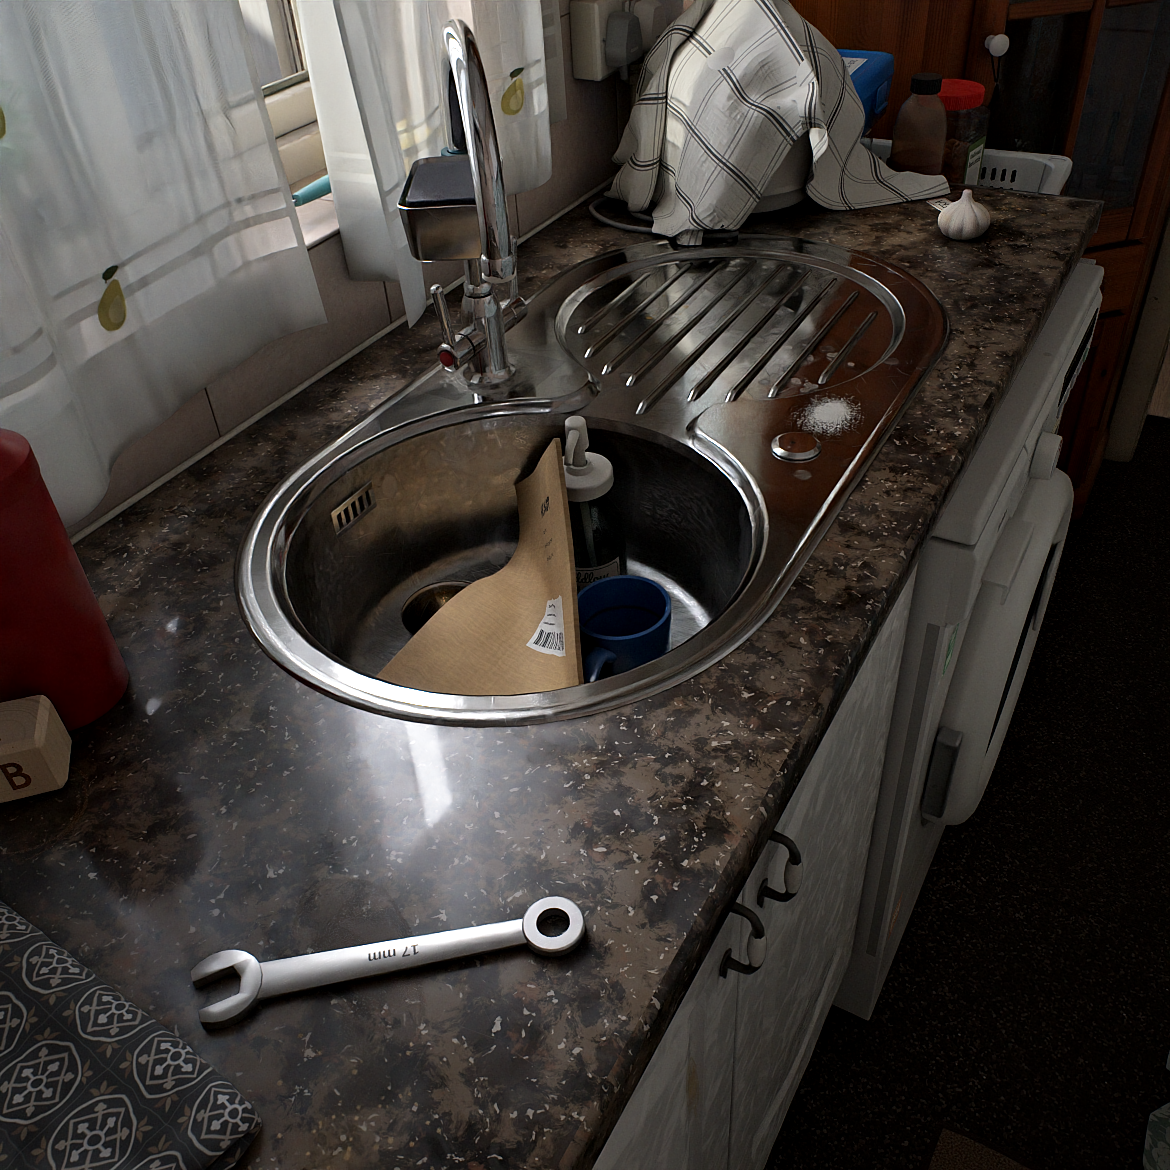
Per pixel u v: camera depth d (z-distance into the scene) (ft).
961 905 5.274
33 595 2.121
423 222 2.690
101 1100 1.660
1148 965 4.975
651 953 1.835
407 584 3.436
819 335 3.567
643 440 3.239
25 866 2.052
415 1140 1.616
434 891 1.956
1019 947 5.082
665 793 2.101
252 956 1.846
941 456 2.957
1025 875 5.385
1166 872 5.352
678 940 1.851
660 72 4.121
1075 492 7.463
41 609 2.146
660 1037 1.817
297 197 3.365
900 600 3.111
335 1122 1.644
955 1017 4.835
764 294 3.859
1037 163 5.344
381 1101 1.665
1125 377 7.748
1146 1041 4.701
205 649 2.508
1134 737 6.038
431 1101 1.660
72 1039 1.735
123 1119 1.634
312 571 2.996
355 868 2.005
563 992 1.788
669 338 3.618
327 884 1.981
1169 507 7.662
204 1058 1.735
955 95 5.003
